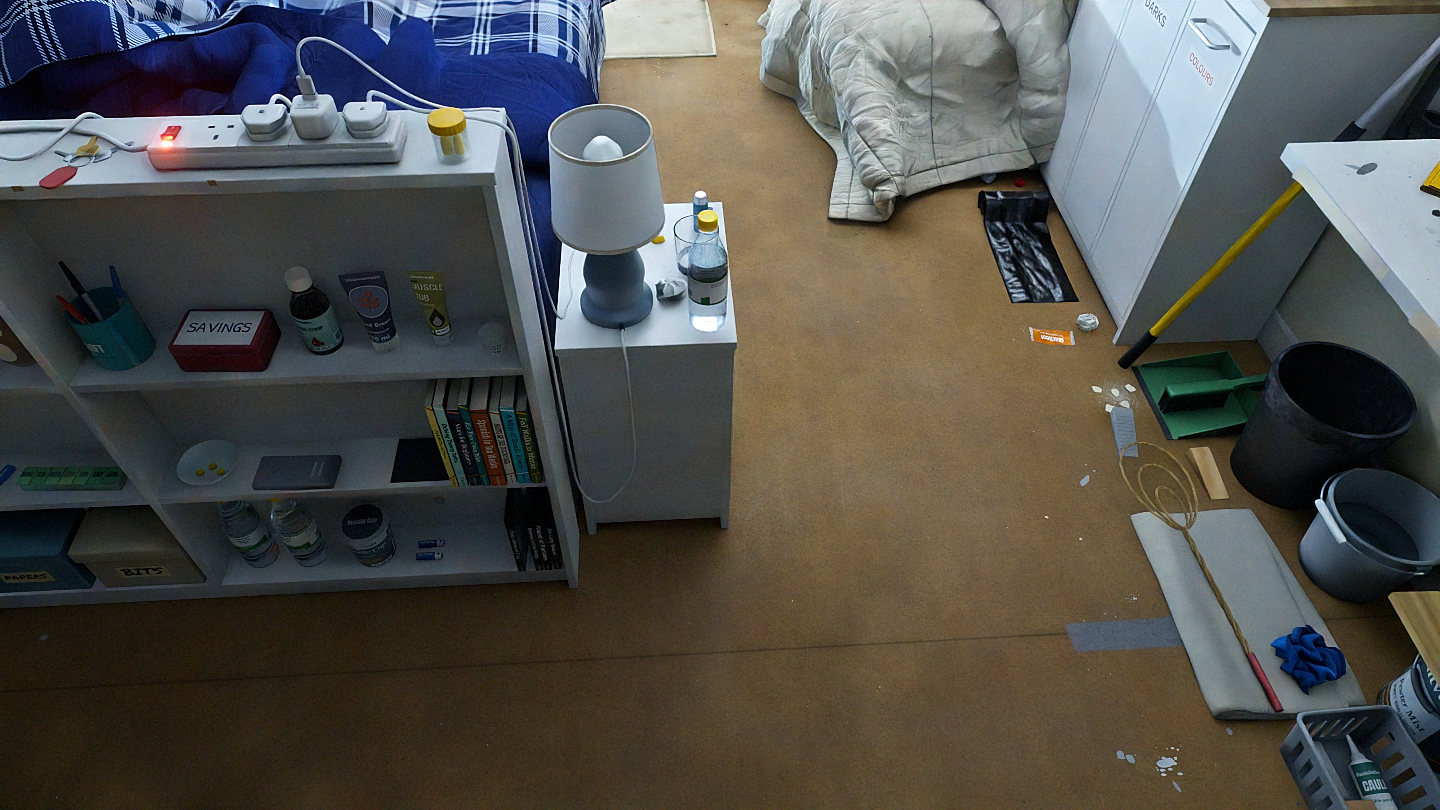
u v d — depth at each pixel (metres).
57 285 1.316
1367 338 1.969
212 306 1.381
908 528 1.938
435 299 1.328
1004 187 2.729
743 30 3.343
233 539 1.697
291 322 1.415
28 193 1.080
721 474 1.794
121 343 1.284
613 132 1.411
